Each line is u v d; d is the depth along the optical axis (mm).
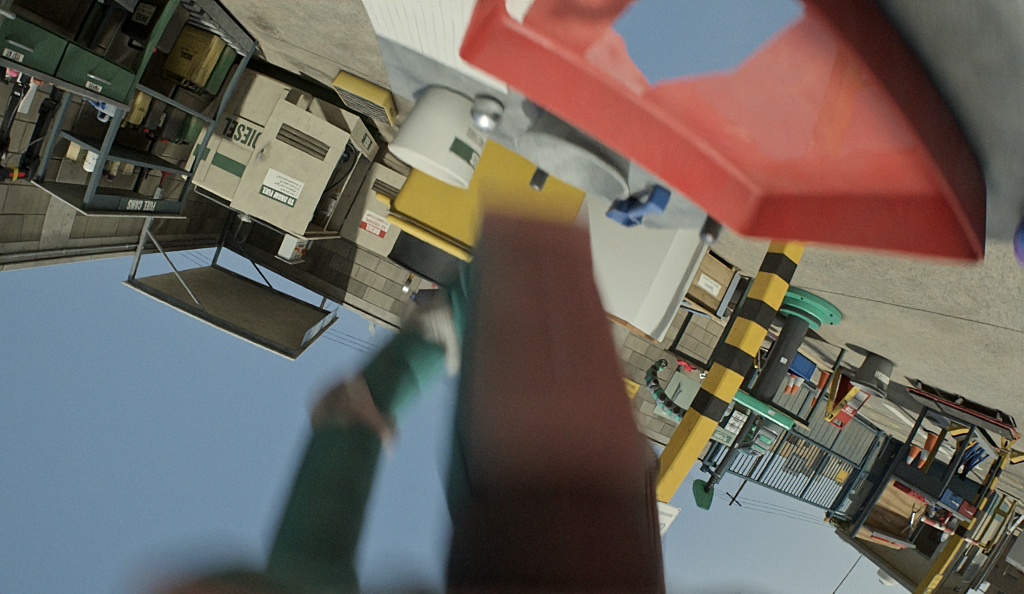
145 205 2491
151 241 3553
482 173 1188
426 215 1186
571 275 51
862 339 2457
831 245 253
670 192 480
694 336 6071
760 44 176
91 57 1354
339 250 5402
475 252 62
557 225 64
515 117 509
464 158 529
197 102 3249
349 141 3894
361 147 4168
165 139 2534
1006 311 949
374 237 5198
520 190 1206
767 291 1656
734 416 3447
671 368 6123
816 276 1996
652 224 668
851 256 1517
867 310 1932
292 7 1907
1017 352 1070
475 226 69
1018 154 111
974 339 1295
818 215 269
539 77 295
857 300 1906
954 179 126
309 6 1824
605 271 1894
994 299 962
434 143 508
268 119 3388
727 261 2782
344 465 85
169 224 3752
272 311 4549
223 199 4675
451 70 448
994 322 1066
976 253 147
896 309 1655
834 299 2130
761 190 330
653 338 2283
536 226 60
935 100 121
